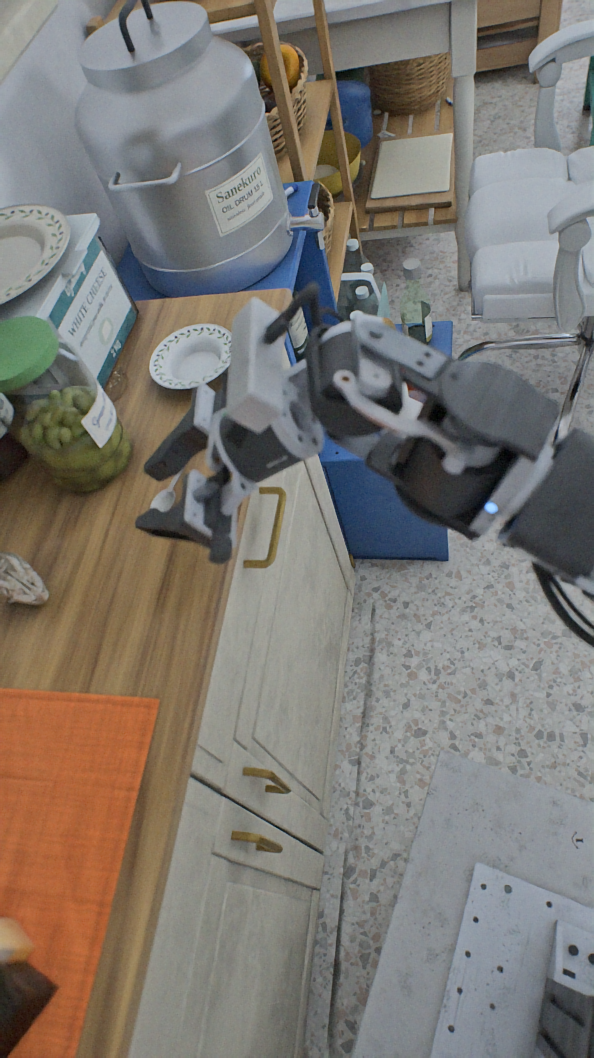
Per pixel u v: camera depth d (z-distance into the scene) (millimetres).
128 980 443
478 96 2598
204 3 1033
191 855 593
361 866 1217
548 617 1399
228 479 467
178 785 510
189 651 568
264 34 1006
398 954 740
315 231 1028
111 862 485
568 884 743
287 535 926
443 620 1445
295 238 1070
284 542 891
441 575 1505
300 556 985
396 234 1876
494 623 1417
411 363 380
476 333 1896
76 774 527
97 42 849
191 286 1004
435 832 799
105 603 613
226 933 693
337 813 1275
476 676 1363
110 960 451
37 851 500
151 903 468
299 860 981
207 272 980
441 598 1474
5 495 718
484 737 1295
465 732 1307
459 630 1425
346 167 1603
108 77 803
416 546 1483
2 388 567
